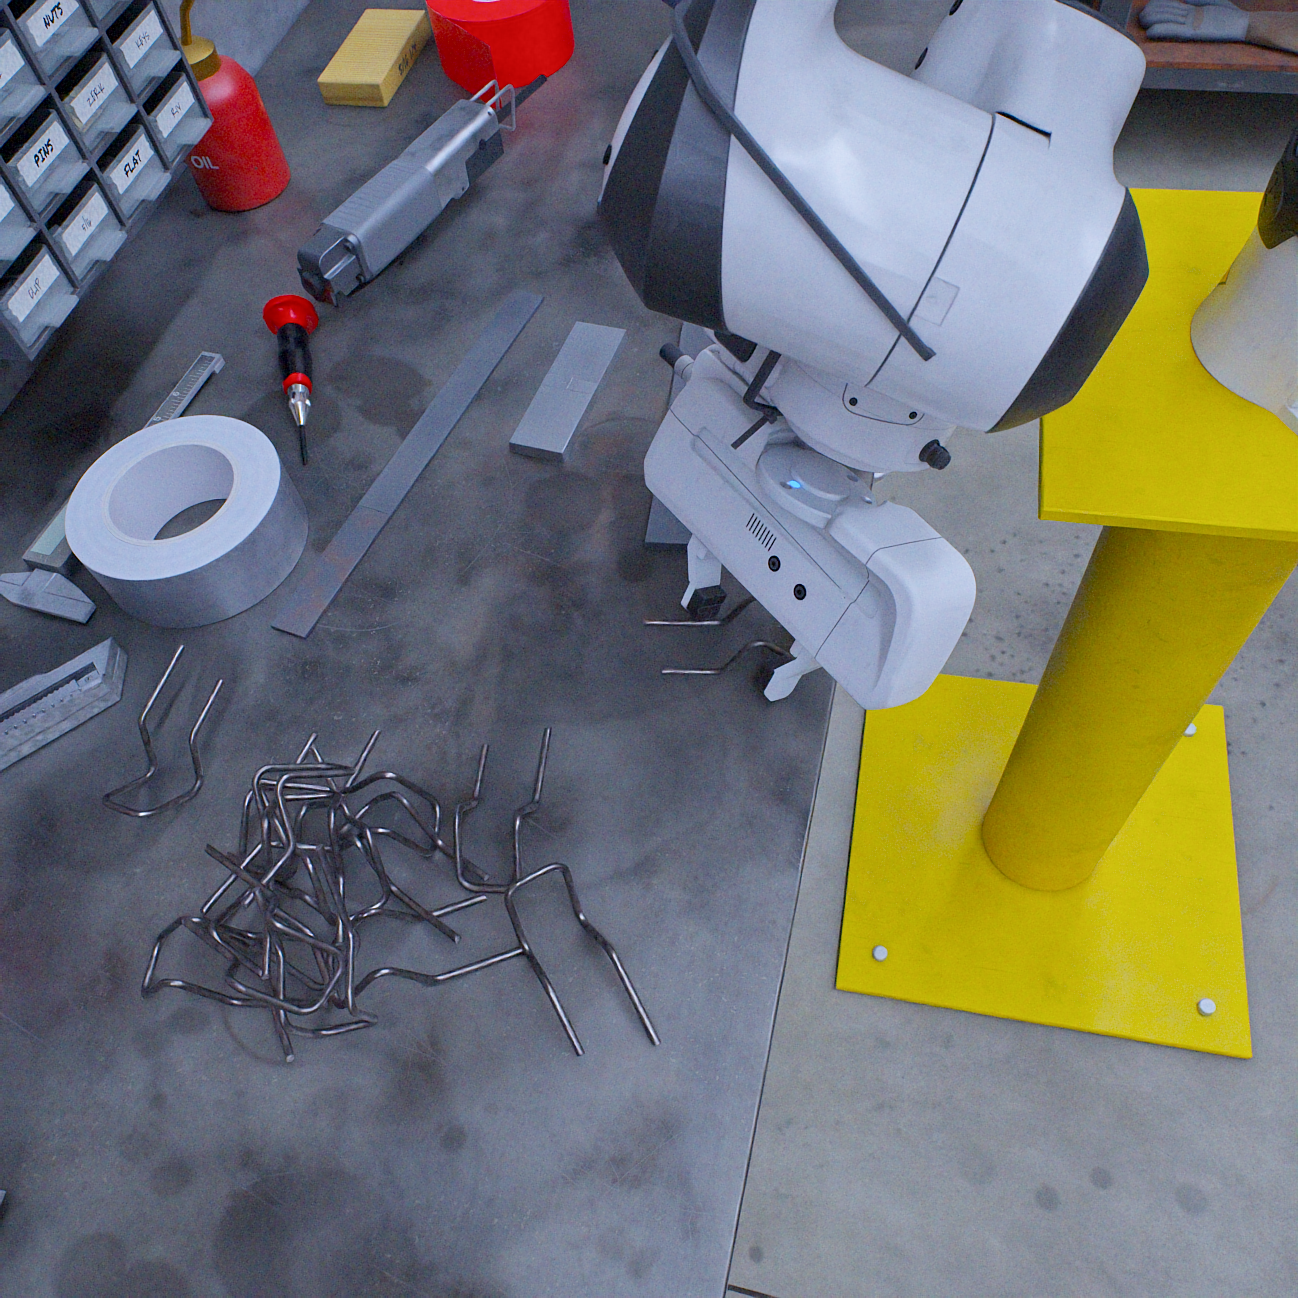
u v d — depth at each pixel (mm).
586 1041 503
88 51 642
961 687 1572
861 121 330
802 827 548
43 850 586
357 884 557
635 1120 482
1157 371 737
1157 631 917
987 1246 1208
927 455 476
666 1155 473
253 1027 523
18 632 670
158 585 622
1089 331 343
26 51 583
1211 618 884
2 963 554
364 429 734
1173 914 1367
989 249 332
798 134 328
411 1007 520
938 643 497
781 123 327
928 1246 1214
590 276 796
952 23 396
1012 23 375
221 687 588
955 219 331
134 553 627
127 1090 513
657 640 618
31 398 787
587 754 583
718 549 567
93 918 562
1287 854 1406
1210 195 828
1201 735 1493
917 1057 1321
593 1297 447
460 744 595
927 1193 1242
